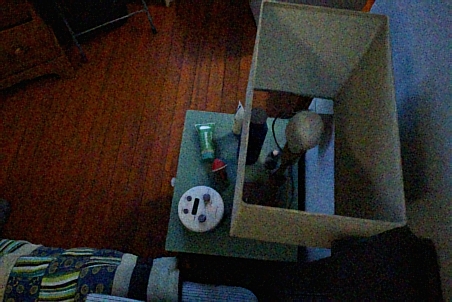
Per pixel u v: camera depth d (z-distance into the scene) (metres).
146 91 1.861
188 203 0.949
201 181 1.044
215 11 2.102
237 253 0.964
